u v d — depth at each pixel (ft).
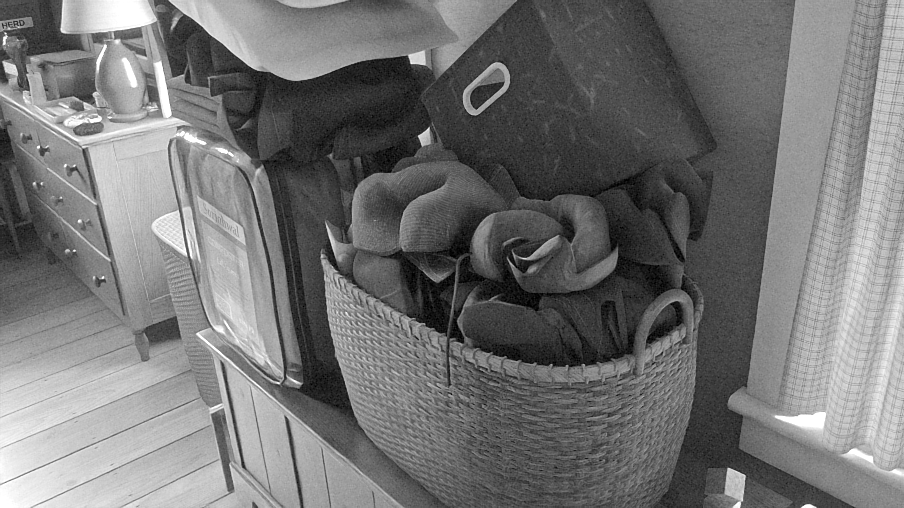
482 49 3.827
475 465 3.721
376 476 4.425
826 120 3.518
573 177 3.606
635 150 3.529
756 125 3.855
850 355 3.558
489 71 3.808
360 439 4.734
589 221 3.300
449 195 3.566
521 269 3.268
